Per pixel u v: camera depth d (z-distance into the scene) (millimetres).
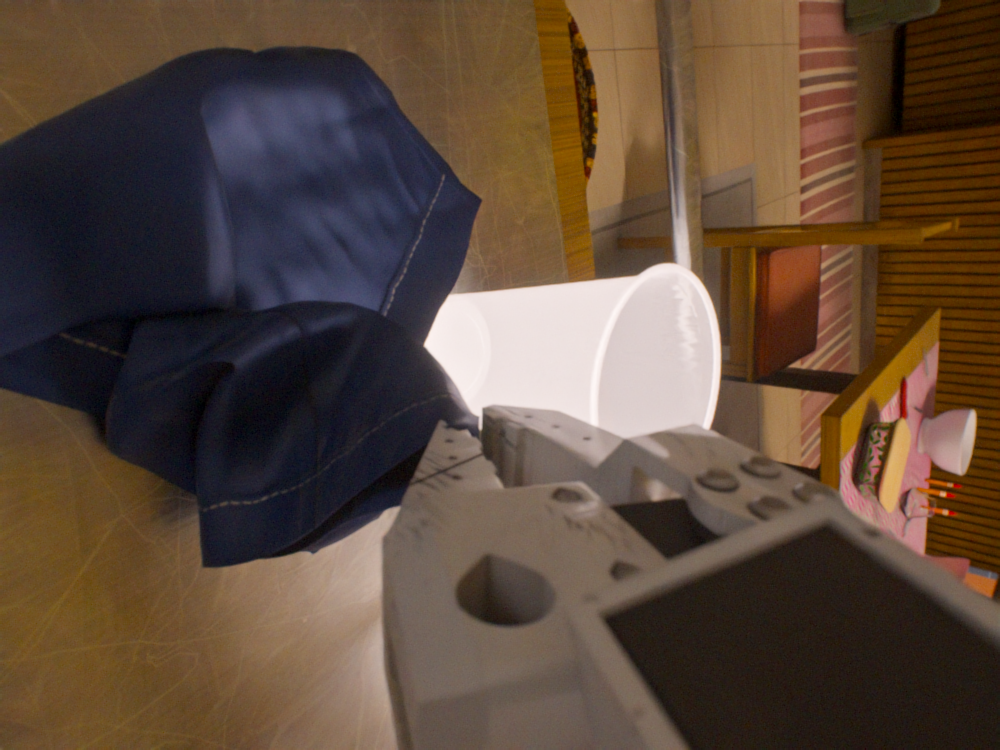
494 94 261
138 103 156
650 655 54
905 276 3646
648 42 2032
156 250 162
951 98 3528
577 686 67
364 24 216
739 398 2835
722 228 2164
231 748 214
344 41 212
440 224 244
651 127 2102
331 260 216
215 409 170
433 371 173
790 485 100
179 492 192
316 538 178
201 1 180
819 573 58
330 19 207
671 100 229
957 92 3502
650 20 2025
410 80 232
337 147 210
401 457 154
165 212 160
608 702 55
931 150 3364
